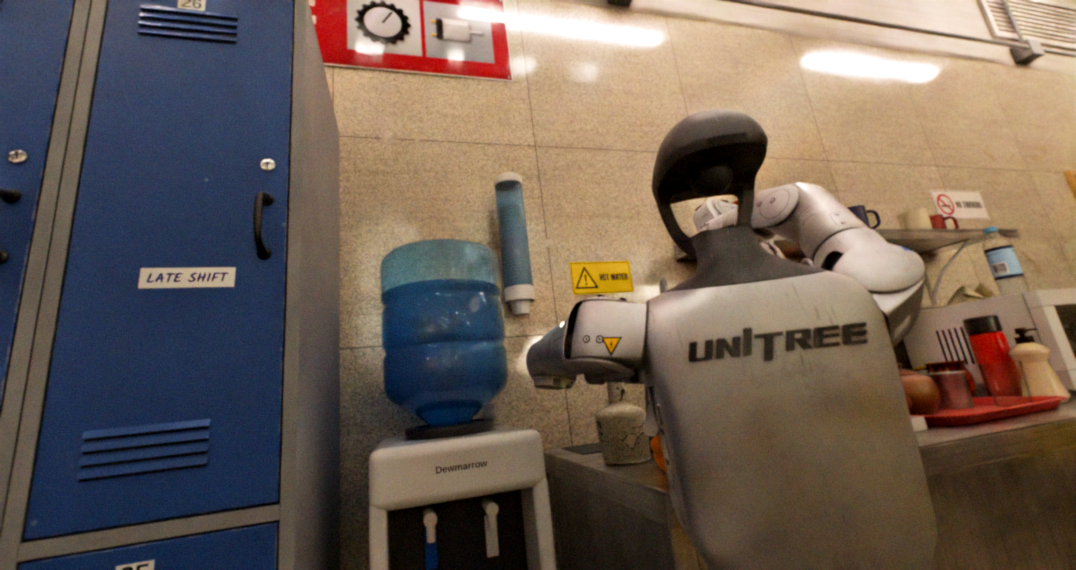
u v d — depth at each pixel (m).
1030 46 2.209
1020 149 2.076
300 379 0.658
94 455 0.564
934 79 2.052
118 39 0.710
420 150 1.303
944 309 1.347
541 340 0.579
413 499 0.731
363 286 1.158
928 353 1.392
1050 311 1.143
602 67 1.564
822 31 1.936
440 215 1.264
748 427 0.367
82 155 0.653
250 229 0.683
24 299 0.589
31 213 0.617
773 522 0.353
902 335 0.421
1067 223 2.014
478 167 1.336
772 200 0.592
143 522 0.572
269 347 0.647
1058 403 0.927
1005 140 2.065
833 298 0.383
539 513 0.778
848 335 0.370
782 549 0.349
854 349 0.369
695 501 0.371
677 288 0.427
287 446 0.619
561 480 1.024
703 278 0.418
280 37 0.781
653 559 0.650
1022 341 1.055
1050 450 0.817
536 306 1.264
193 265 0.650
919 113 1.955
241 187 0.696
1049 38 2.395
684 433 0.381
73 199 0.634
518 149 1.388
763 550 0.351
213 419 0.606
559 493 1.040
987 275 1.783
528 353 0.624
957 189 1.881
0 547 0.520
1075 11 2.564
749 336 0.380
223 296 0.649
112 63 0.697
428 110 1.345
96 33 0.703
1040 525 0.772
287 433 0.624
